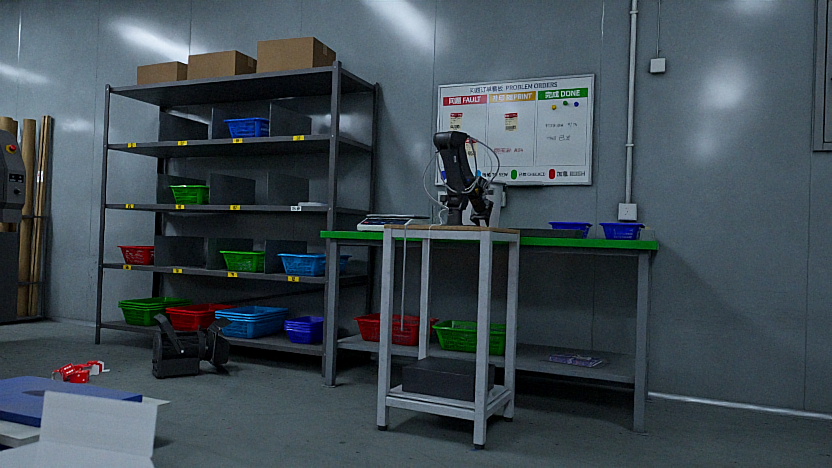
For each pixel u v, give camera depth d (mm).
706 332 2952
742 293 2894
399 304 3624
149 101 4203
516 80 3345
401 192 3635
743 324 2889
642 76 3098
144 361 3467
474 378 2290
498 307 3377
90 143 4734
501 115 3381
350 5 3809
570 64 3247
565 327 3226
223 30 4219
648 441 2350
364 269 3726
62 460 1249
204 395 2789
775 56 2860
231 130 3610
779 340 2828
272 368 3402
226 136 3739
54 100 4916
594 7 3203
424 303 2717
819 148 2766
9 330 4336
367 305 3687
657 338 3041
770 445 2354
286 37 4002
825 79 2767
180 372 3120
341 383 3109
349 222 3776
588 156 3184
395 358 3627
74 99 4820
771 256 2848
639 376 2450
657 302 3045
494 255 3393
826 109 2756
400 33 3662
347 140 3381
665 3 3062
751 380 2870
